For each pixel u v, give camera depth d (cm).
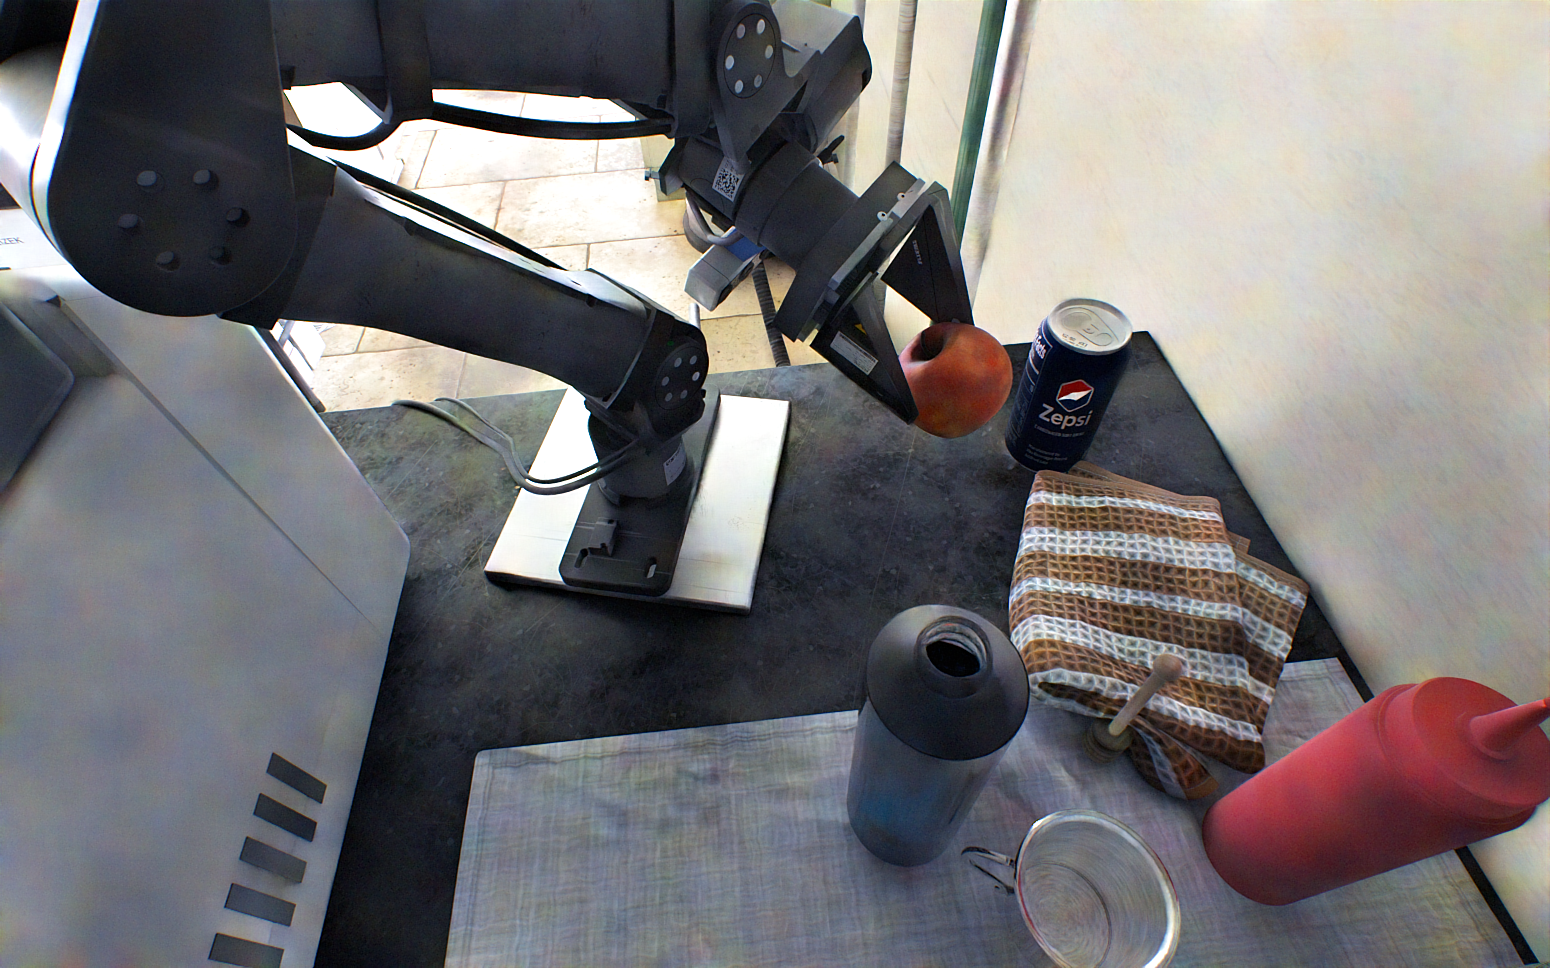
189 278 23.3
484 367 199.7
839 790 42.4
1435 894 38.0
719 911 38.9
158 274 22.6
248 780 33.3
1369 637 44.8
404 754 44.8
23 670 23.7
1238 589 46.5
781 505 55.0
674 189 46.4
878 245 41.5
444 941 38.7
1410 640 42.0
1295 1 45.6
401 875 40.7
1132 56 63.6
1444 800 26.1
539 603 50.8
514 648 48.8
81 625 25.9
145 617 28.6
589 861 40.7
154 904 27.7
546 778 43.5
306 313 27.9
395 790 43.5
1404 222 39.8
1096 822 34.8
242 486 34.8
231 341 35.1
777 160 42.4
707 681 46.8
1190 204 57.7
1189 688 42.5
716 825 41.5
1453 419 38.2
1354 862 30.9
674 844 41.0
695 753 44.0
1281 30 46.9
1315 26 44.3
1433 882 38.3
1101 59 68.6
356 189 27.3
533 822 42.0
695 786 42.9
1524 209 33.8
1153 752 40.6
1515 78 33.6
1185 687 42.5
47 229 20.7
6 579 23.5
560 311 37.5
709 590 49.5
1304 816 31.7
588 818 42.0
